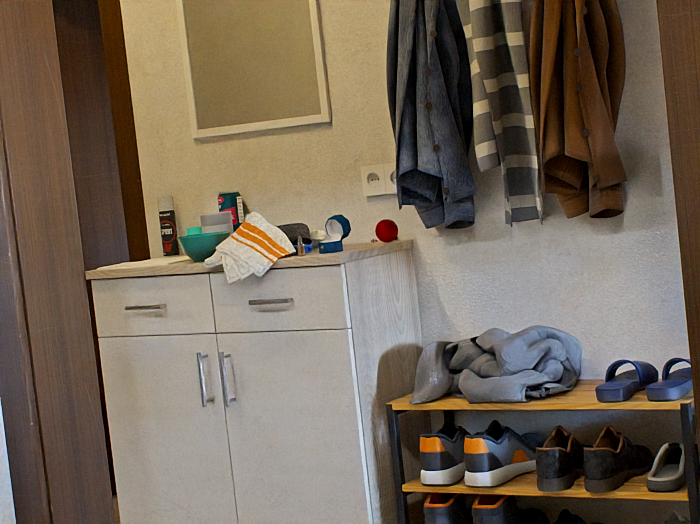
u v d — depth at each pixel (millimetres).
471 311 3886
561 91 3526
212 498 3956
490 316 3859
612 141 3510
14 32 2202
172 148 4337
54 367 2234
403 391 3868
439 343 3745
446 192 3685
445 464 3629
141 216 4406
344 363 3688
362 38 3962
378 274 3797
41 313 2218
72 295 2274
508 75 3714
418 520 3896
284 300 3714
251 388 3846
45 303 2226
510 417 3863
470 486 3571
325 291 3692
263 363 3817
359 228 4036
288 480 3818
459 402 3595
